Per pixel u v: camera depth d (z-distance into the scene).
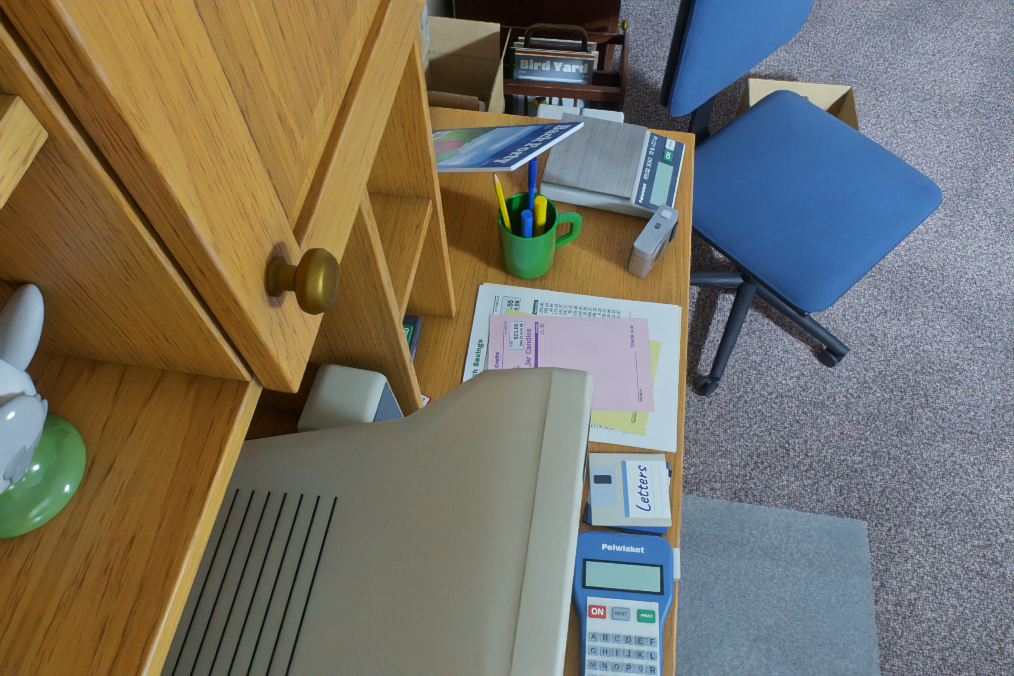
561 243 1.018
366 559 0.453
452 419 0.475
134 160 0.233
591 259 1.038
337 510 0.476
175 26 0.233
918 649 1.457
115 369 0.381
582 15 1.982
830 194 1.443
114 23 0.204
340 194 0.411
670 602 0.770
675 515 0.853
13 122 0.210
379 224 0.757
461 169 0.915
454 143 1.044
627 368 0.946
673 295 1.006
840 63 2.318
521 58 1.855
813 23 2.417
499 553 0.422
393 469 0.480
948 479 1.632
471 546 0.425
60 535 0.338
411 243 0.745
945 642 1.463
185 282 0.299
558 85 1.826
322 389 0.735
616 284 1.016
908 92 2.249
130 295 0.311
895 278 1.904
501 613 0.405
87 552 0.334
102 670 0.309
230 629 0.452
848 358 1.788
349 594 0.444
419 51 0.619
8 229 0.279
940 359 1.783
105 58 0.202
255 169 0.302
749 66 1.400
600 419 0.912
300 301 0.324
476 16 2.037
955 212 2.011
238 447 0.370
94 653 0.312
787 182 1.459
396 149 0.717
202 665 0.445
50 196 0.255
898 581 1.523
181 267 0.295
